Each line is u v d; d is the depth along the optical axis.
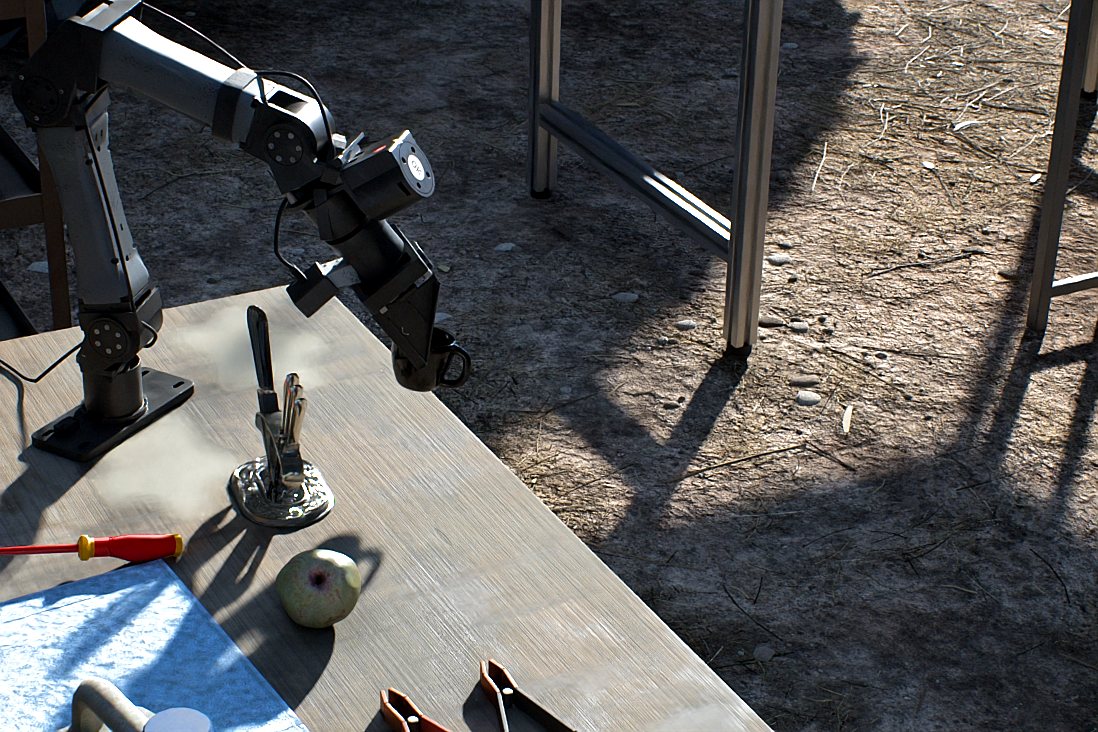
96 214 2.186
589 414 3.935
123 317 2.220
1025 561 3.532
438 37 5.745
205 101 2.092
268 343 2.177
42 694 1.876
